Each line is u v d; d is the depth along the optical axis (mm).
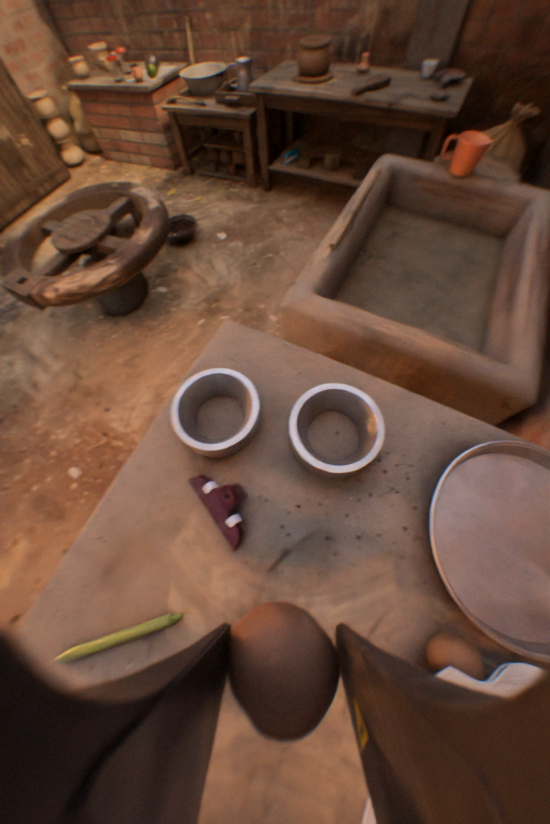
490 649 232
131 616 264
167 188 2107
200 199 2002
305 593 263
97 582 279
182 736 58
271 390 357
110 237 1210
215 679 84
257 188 2008
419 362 716
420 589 257
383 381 352
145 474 324
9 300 1711
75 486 1176
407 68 1411
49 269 1157
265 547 284
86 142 2423
